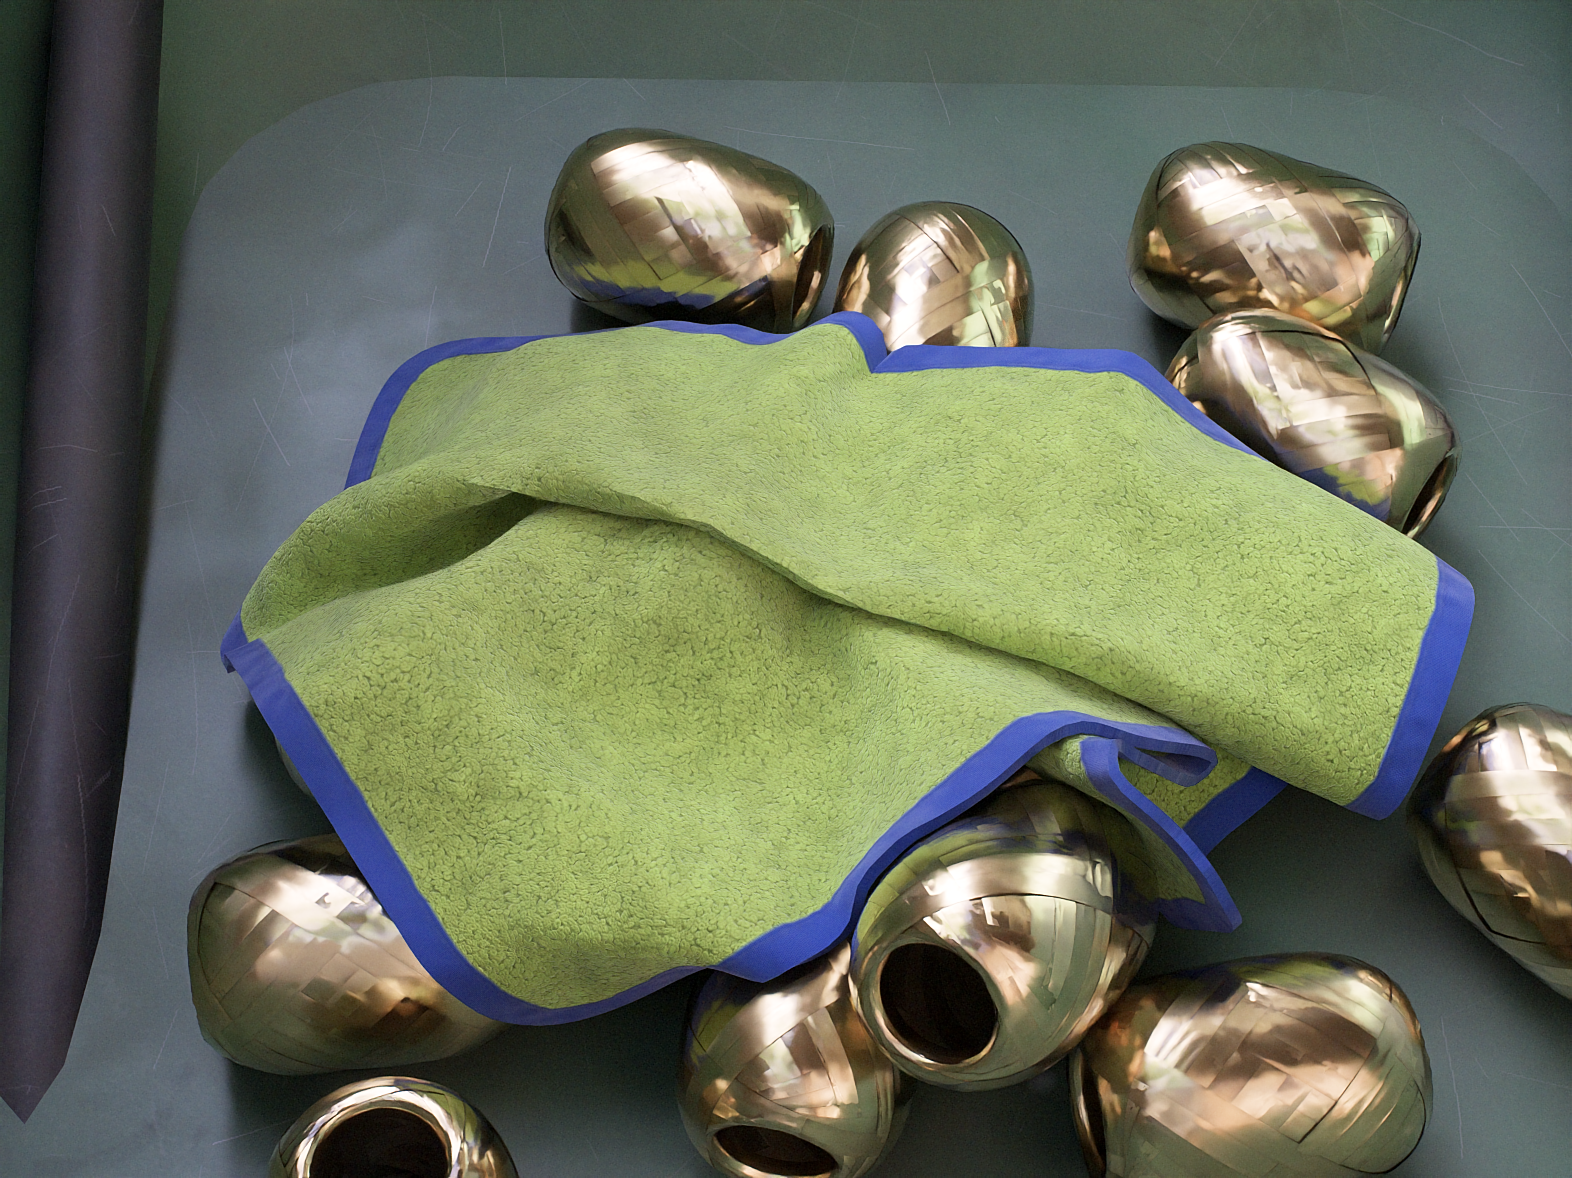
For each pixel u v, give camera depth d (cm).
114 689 58.2
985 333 59.7
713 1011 50.2
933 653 52.1
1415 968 55.1
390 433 62.7
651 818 51.1
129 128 64.2
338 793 51.2
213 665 59.7
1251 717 52.7
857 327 58.6
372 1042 51.3
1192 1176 49.0
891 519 54.5
